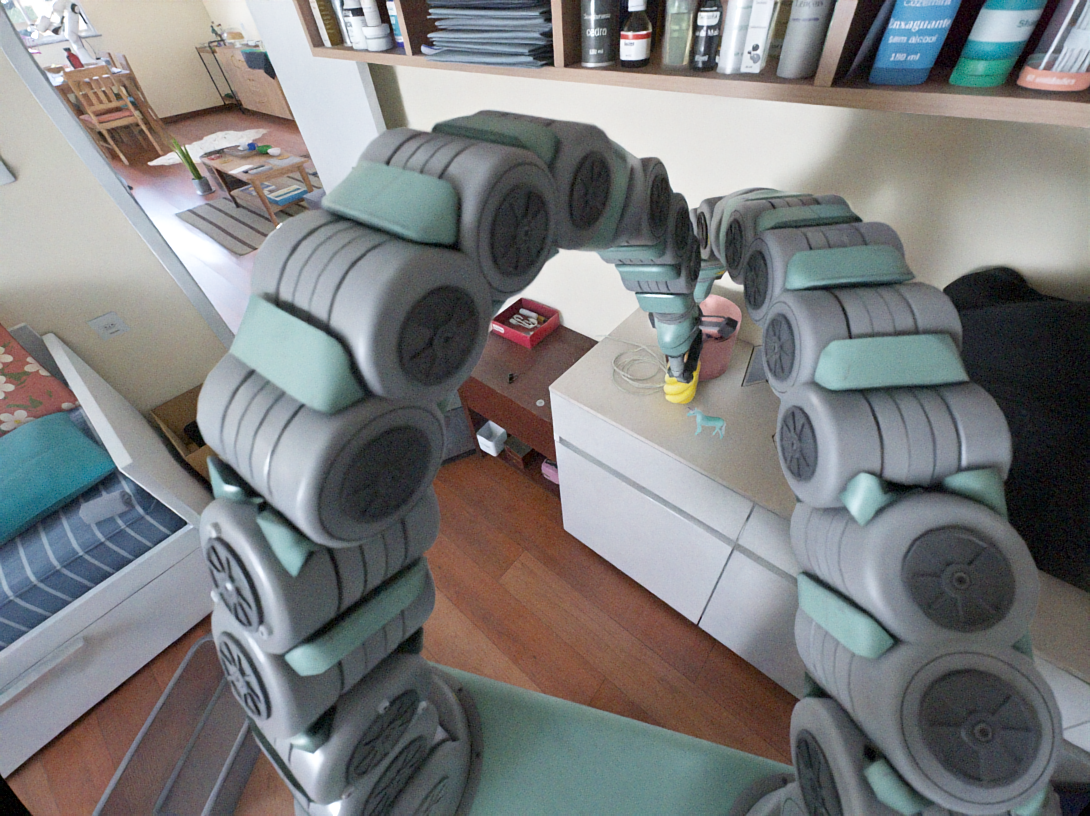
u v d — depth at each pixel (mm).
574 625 1373
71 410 1497
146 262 1673
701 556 1075
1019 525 686
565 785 468
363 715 290
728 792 457
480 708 521
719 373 1060
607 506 1245
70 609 1134
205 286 3060
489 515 1666
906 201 783
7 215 1383
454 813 453
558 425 1159
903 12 452
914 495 265
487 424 1751
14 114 1316
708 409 996
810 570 336
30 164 1378
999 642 245
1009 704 238
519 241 247
